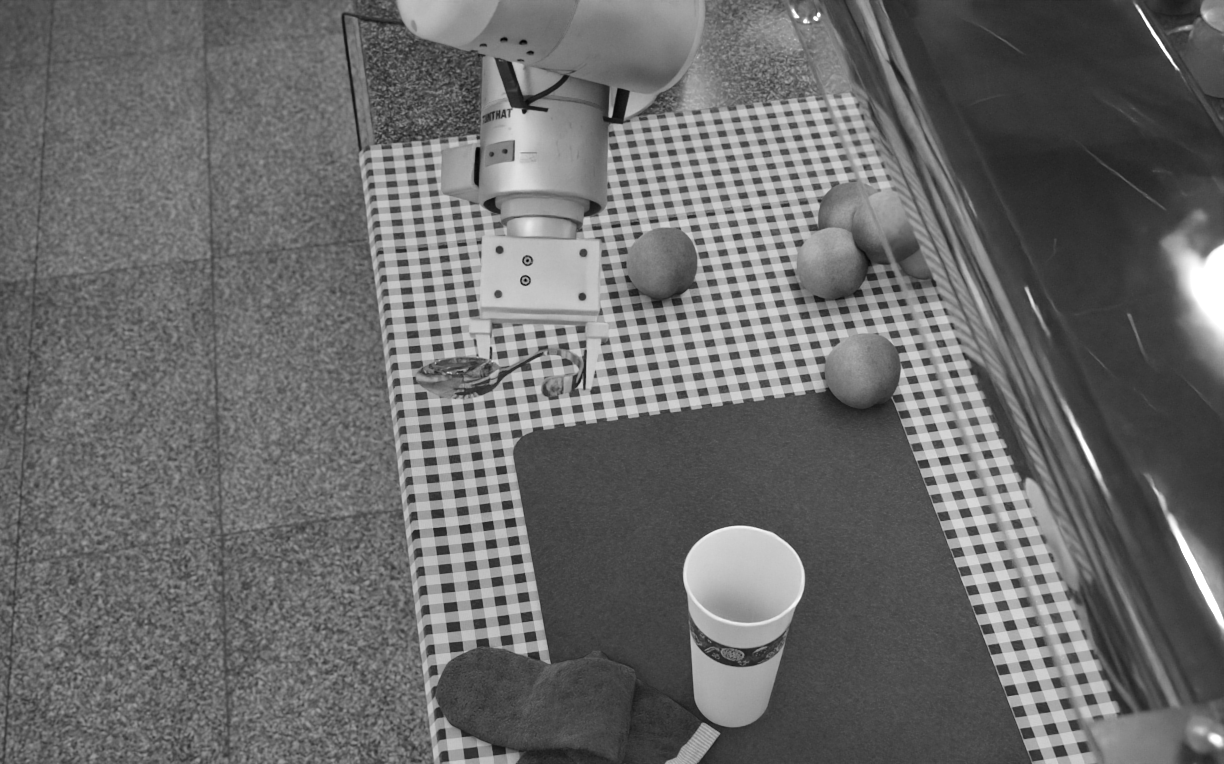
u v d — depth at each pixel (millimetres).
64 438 2703
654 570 1479
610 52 1207
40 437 2704
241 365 2809
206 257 2978
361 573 2533
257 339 2848
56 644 2447
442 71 1942
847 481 1545
